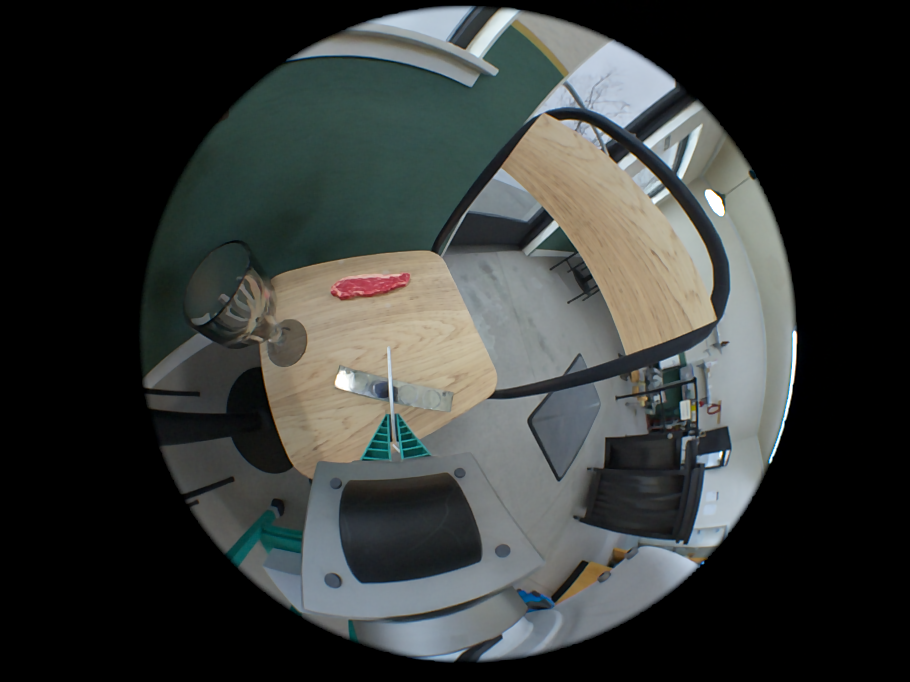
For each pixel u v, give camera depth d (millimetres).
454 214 294
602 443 1144
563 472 835
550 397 984
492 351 907
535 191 194
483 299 1005
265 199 162
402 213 502
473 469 80
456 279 964
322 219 339
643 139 295
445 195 511
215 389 212
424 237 685
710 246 51
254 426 251
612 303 167
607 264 162
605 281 169
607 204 134
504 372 896
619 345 2068
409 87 119
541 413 909
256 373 356
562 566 505
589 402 1185
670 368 1900
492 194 1747
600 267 171
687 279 84
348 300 241
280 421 136
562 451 888
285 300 186
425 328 289
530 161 171
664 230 91
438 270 345
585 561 536
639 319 141
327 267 237
